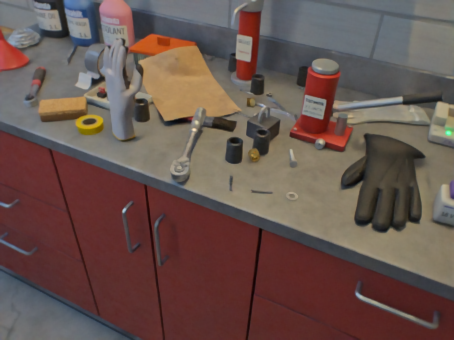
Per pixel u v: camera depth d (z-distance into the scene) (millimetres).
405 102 861
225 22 1288
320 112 935
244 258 900
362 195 800
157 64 1203
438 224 781
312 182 863
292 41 1225
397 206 784
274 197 821
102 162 909
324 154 944
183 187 835
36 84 1113
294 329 969
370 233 755
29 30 1363
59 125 992
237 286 974
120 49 812
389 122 1069
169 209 922
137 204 967
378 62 1128
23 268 1539
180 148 939
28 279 1582
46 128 980
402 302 762
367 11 1088
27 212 1254
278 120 968
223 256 931
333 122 1023
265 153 933
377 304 741
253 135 973
